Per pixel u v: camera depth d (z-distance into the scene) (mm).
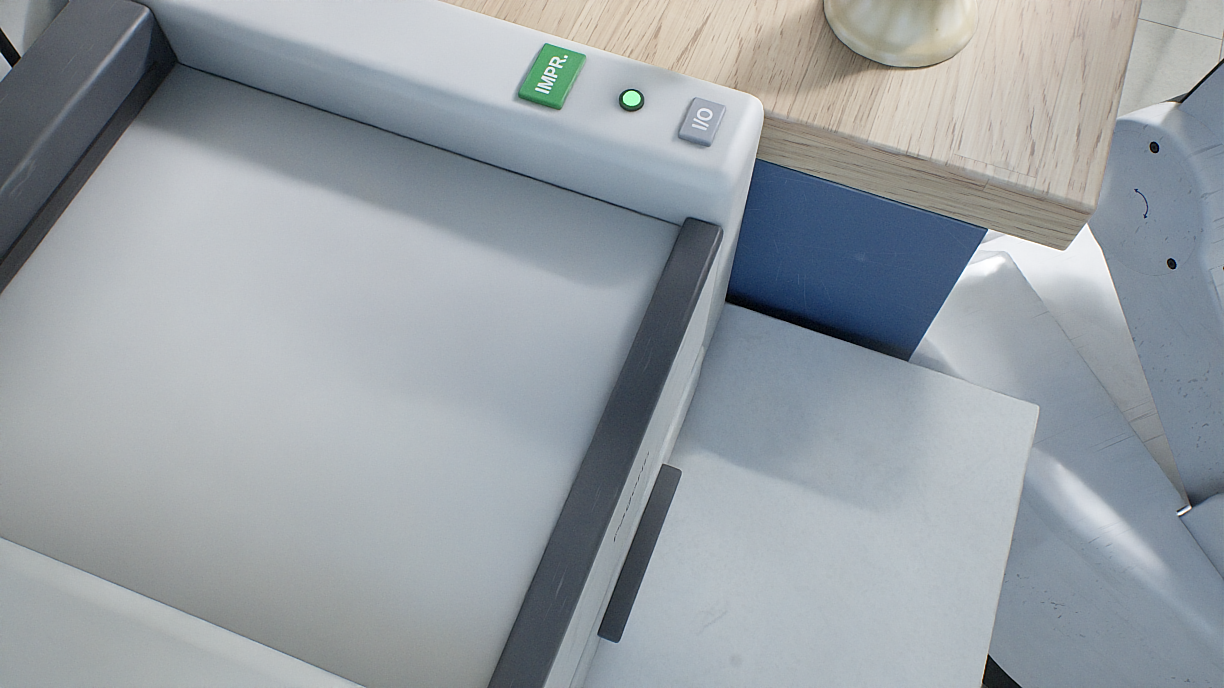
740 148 474
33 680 364
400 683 403
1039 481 996
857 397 646
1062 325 1157
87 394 458
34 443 447
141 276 485
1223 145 855
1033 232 536
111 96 504
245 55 517
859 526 608
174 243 494
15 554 387
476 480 440
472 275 487
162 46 527
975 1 559
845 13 550
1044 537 1012
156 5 513
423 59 495
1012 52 551
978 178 517
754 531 606
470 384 461
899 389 648
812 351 660
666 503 559
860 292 640
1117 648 1021
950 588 592
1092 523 974
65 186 491
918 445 631
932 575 595
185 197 506
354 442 448
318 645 409
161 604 384
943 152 521
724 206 480
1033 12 564
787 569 596
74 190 501
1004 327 1067
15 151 468
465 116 491
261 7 509
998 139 525
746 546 602
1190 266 888
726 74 544
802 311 684
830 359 658
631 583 539
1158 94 1693
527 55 496
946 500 616
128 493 437
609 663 572
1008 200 522
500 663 397
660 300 470
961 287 1089
